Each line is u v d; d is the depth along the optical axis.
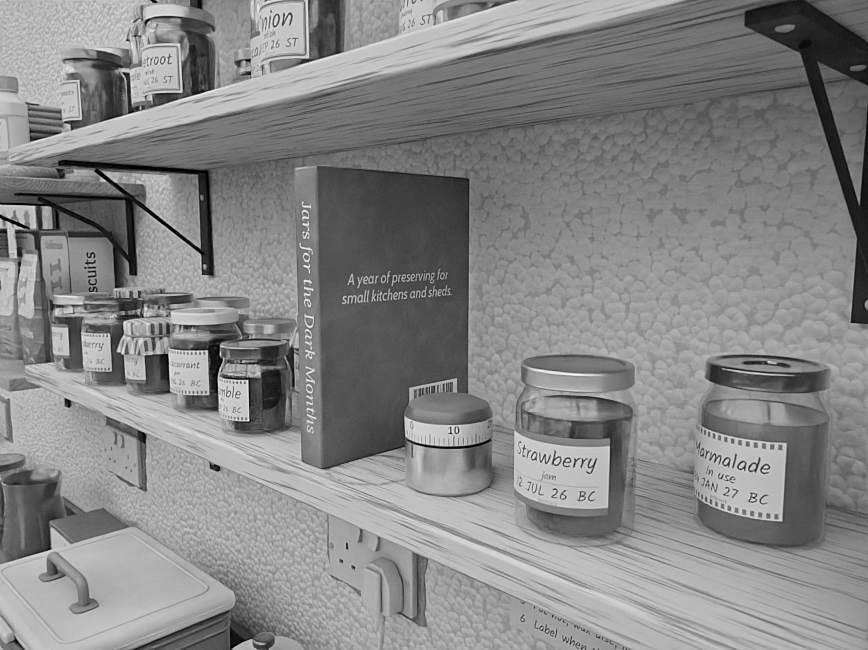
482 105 0.517
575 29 0.333
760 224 0.491
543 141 0.610
